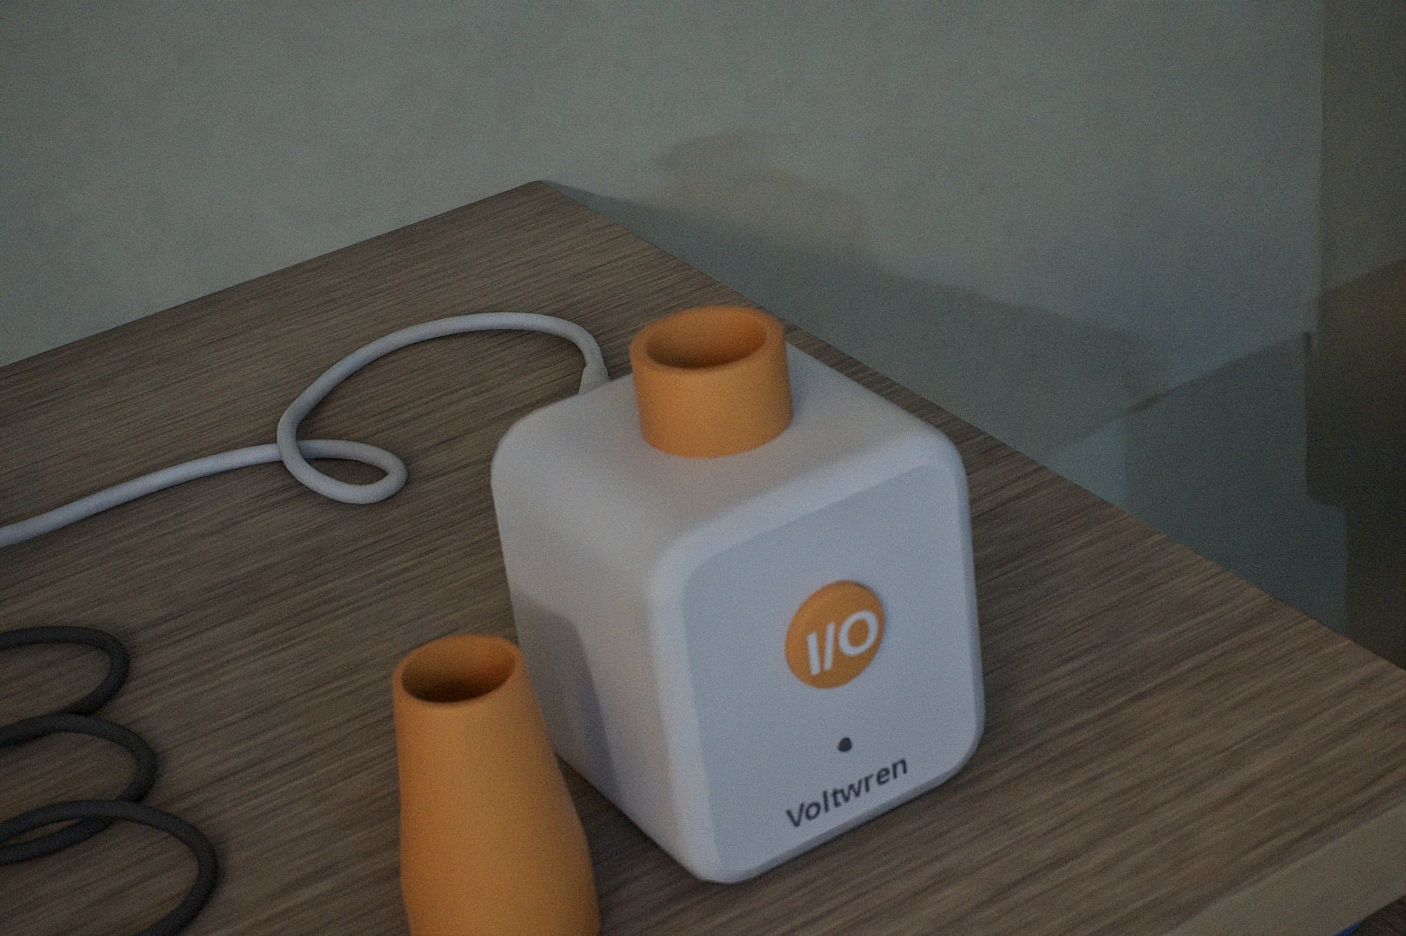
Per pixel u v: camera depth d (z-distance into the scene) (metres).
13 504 0.510
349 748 0.424
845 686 0.376
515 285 0.572
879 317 0.695
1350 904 0.383
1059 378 0.739
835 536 0.365
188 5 0.561
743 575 0.359
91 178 0.563
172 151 0.571
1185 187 0.739
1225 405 0.780
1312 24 0.744
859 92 0.666
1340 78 0.758
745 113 0.649
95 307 0.574
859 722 0.380
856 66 0.662
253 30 0.571
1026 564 0.449
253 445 0.520
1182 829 0.382
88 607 0.472
